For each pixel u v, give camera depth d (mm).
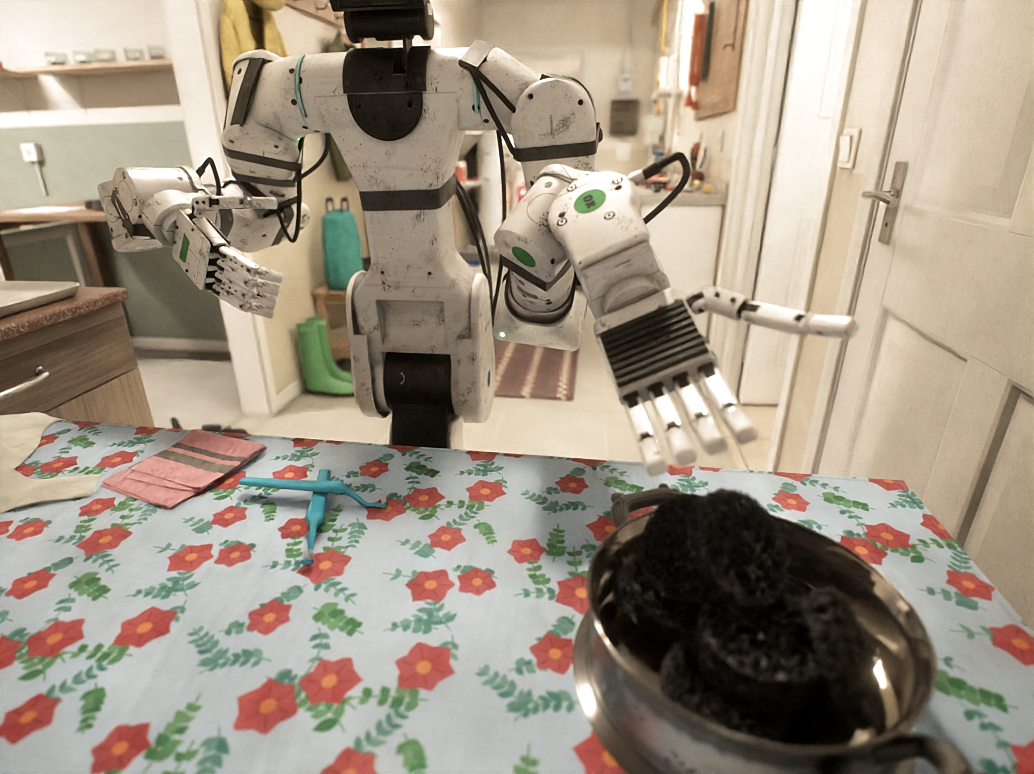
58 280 3343
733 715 323
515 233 556
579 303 778
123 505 604
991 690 387
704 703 332
